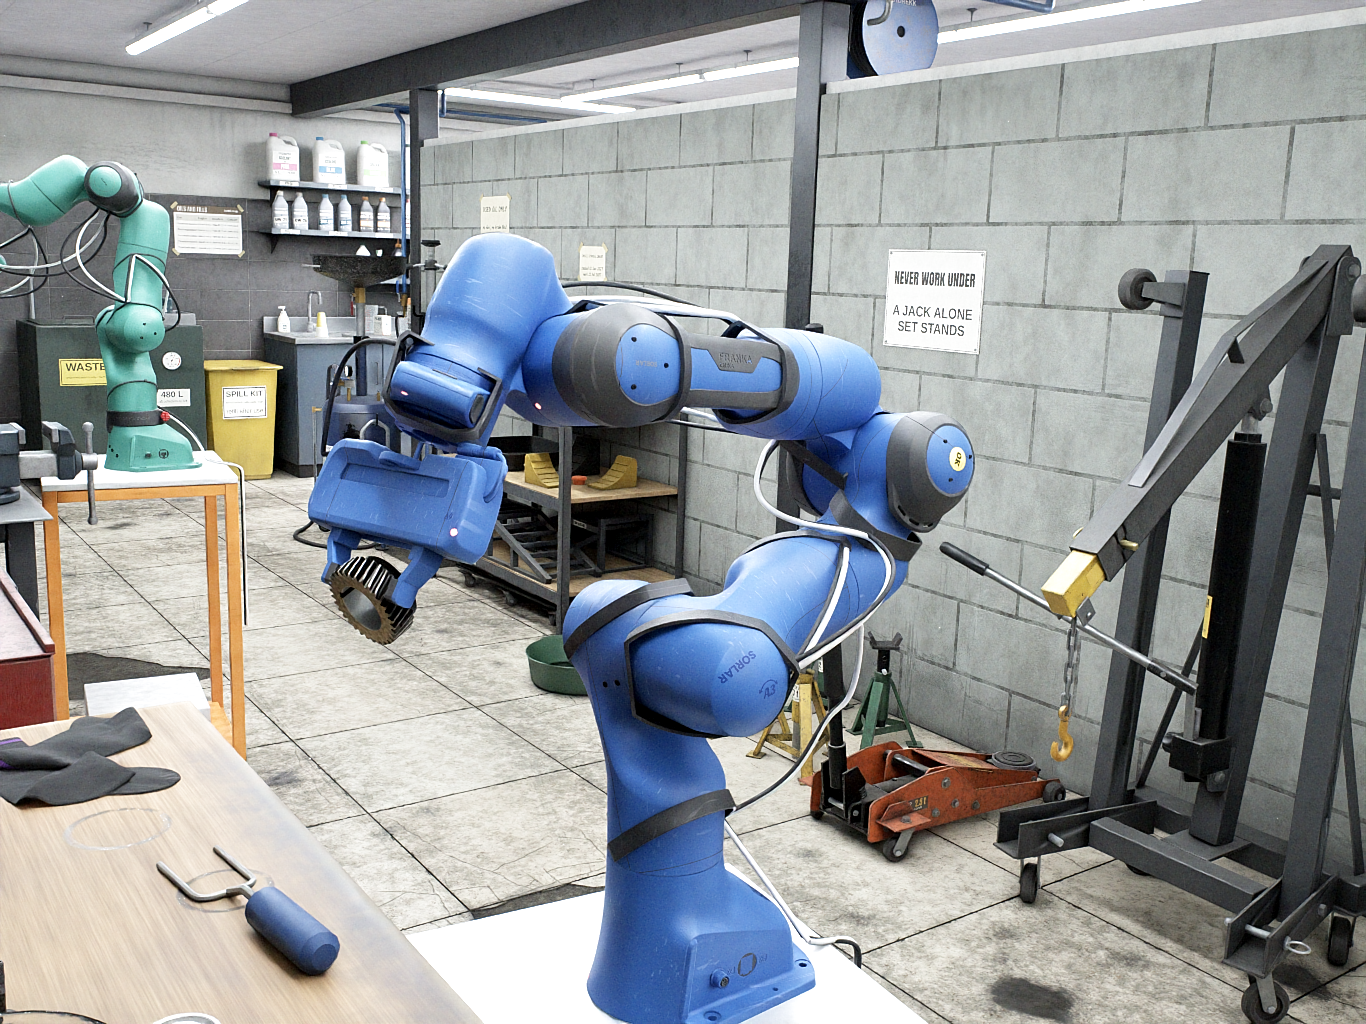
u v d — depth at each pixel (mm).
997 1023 2506
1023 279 3640
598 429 5598
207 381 7881
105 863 1128
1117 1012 2557
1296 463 2739
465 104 9110
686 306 1172
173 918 1039
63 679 2945
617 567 5234
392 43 6623
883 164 4056
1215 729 2743
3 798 1253
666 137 5009
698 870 1171
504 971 1257
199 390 7674
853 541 1267
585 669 1194
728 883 1212
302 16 5946
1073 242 3491
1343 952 2720
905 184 3985
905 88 3953
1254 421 2656
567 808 3423
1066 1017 2534
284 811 1245
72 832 1185
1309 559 3017
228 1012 914
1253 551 2799
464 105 9107
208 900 1066
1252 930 2519
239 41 6721
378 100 7395
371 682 4378
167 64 7656
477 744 3852
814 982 1247
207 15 5398
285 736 3865
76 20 6253
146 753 1376
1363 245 2858
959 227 3819
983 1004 2569
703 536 5016
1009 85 3626
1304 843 2606
